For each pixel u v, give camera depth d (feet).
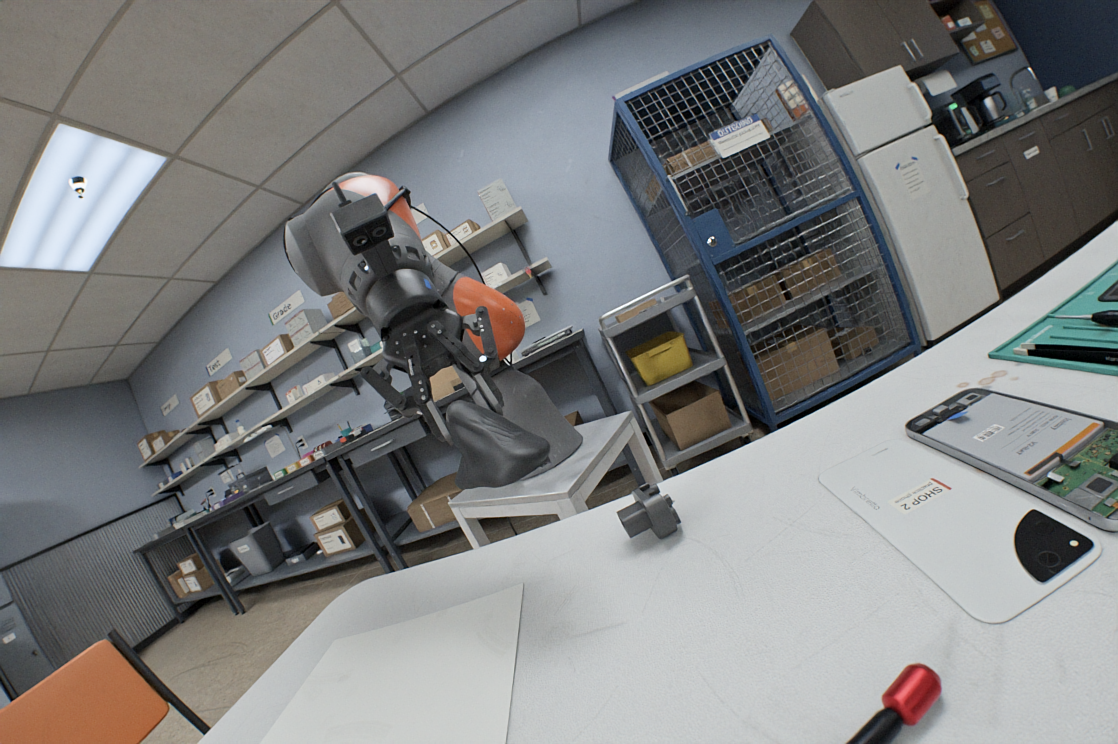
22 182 3.167
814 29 4.995
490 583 0.985
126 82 3.221
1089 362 0.386
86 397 8.954
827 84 5.539
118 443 9.506
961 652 0.252
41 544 6.230
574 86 6.700
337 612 1.171
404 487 8.616
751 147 4.759
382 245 1.002
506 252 7.427
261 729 0.646
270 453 9.373
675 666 0.484
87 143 3.521
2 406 6.382
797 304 4.784
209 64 3.794
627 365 7.263
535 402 2.708
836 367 4.973
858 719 0.270
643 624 0.603
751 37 5.830
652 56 6.308
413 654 0.787
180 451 10.315
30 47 1.989
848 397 0.936
